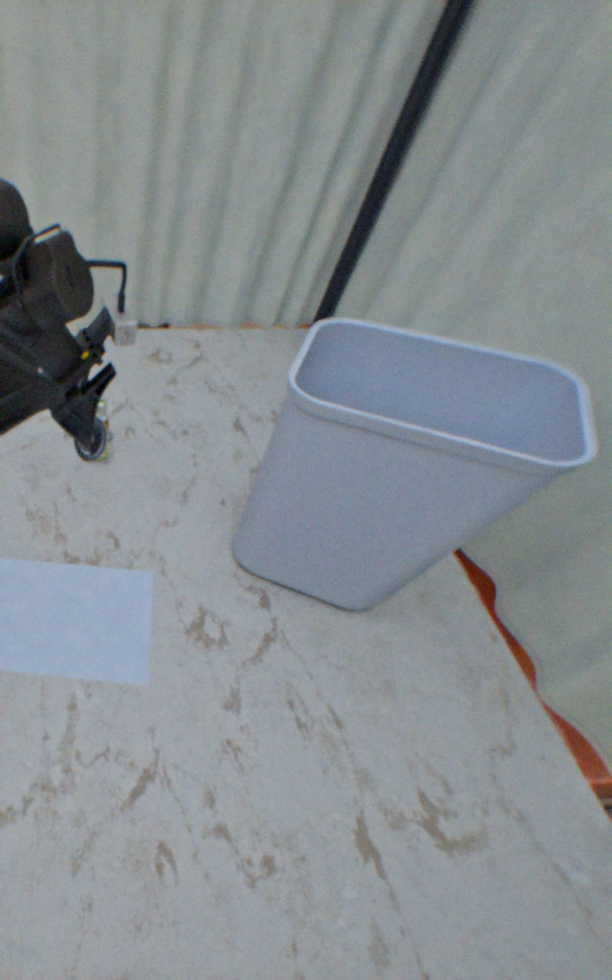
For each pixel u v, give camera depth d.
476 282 0.695
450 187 0.729
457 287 0.732
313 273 1.015
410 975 0.422
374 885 0.462
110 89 0.785
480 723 0.556
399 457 0.432
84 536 0.733
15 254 0.407
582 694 0.529
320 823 0.495
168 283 1.054
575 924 0.443
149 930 0.443
